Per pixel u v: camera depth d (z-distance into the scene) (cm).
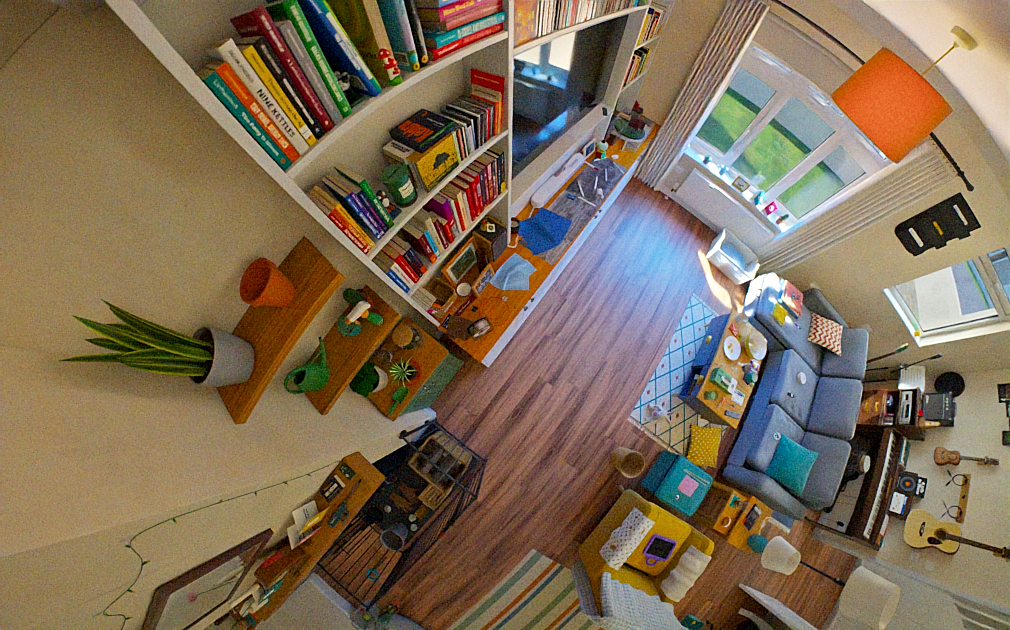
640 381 212.4
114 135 12.8
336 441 80.8
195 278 38.4
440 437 185.5
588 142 192.0
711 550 118.0
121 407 21.5
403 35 33.3
